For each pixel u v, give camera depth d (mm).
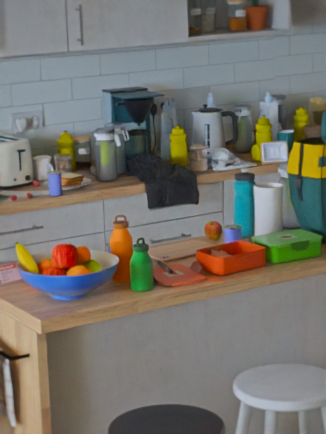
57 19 4909
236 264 3529
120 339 3514
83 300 3313
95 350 3474
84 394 3482
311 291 3882
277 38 5940
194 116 5469
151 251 3784
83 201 4798
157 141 5661
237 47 5811
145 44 5156
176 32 5229
